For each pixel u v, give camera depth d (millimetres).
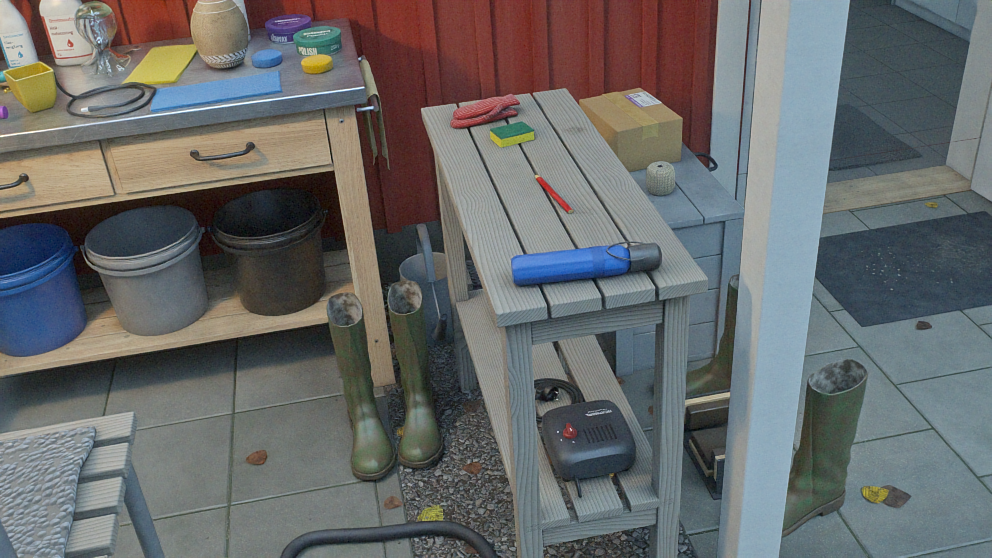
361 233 2447
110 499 1299
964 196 3387
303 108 2211
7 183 2206
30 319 2513
